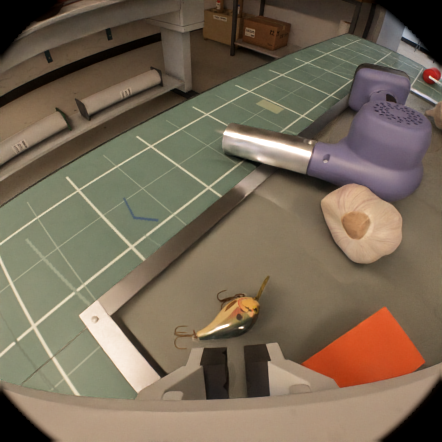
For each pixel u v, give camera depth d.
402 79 0.277
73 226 0.221
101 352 0.161
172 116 0.328
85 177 0.258
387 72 0.289
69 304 0.180
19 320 0.169
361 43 0.584
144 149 0.286
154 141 0.295
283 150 0.232
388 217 0.173
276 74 0.417
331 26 2.206
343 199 0.188
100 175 0.260
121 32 2.539
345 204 0.187
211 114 0.333
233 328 0.160
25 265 0.196
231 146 0.257
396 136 0.173
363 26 1.995
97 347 0.163
